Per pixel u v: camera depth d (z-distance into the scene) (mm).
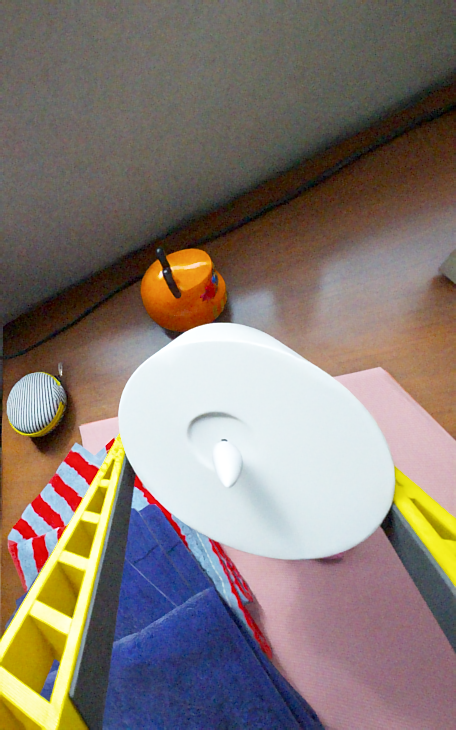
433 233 181
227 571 168
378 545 147
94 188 285
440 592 56
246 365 84
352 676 137
